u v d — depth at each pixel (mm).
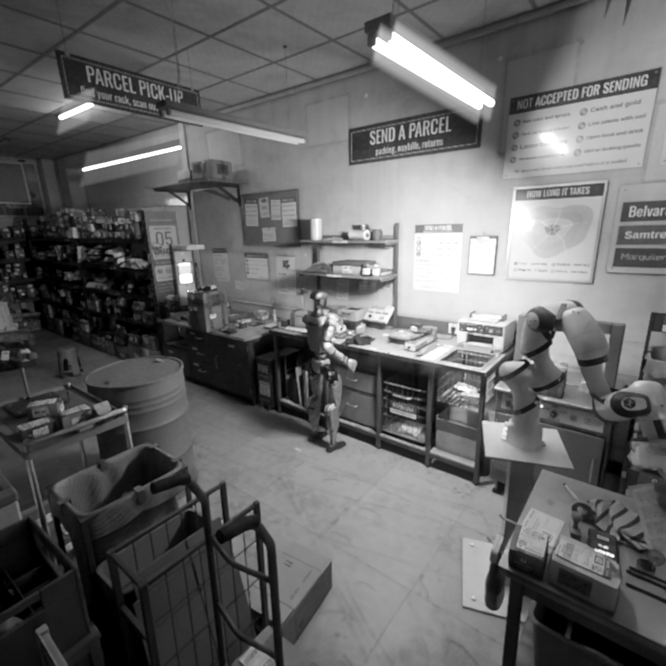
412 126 3271
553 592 1127
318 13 2568
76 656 1257
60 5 2447
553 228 2820
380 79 3359
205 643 1551
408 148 3331
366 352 3119
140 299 5170
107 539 1616
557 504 1461
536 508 1443
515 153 2865
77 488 1783
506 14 2663
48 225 6418
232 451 3337
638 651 1051
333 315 3318
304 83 3797
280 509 2642
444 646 1780
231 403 4245
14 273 7196
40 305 7940
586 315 1441
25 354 2143
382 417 3342
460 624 1873
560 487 1552
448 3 2503
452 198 3208
